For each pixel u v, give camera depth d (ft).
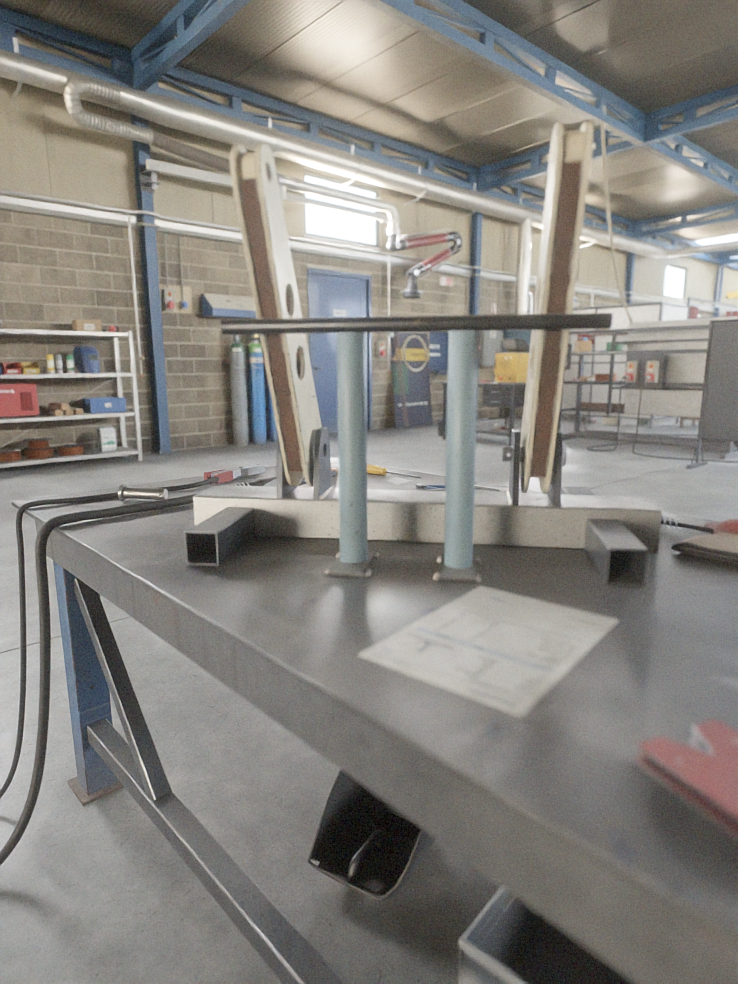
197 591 3.100
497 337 40.330
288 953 3.130
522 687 2.155
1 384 20.916
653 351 25.361
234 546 3.726
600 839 1.468
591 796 1.614
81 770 5.267
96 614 4.761
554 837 1.515
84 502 5.152
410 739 1.866
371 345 33.829
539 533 3.787
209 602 2.955
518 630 2.617
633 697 2.091
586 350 28.171
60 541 4.762
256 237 3.118
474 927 3.291
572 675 2.241
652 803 1.587
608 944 1.598
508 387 29.169
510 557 3.616
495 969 3.084
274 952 3.146
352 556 3.430
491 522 3.822
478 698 2.086
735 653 2.404
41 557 4.309
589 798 1.606
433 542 3.913
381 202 30.865
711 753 1.713
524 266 40.031
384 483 5.902
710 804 1.548
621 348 27.809
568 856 1.652
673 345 25.645
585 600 2.952
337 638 2.557
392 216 31.649
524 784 1.661
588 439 28.270
